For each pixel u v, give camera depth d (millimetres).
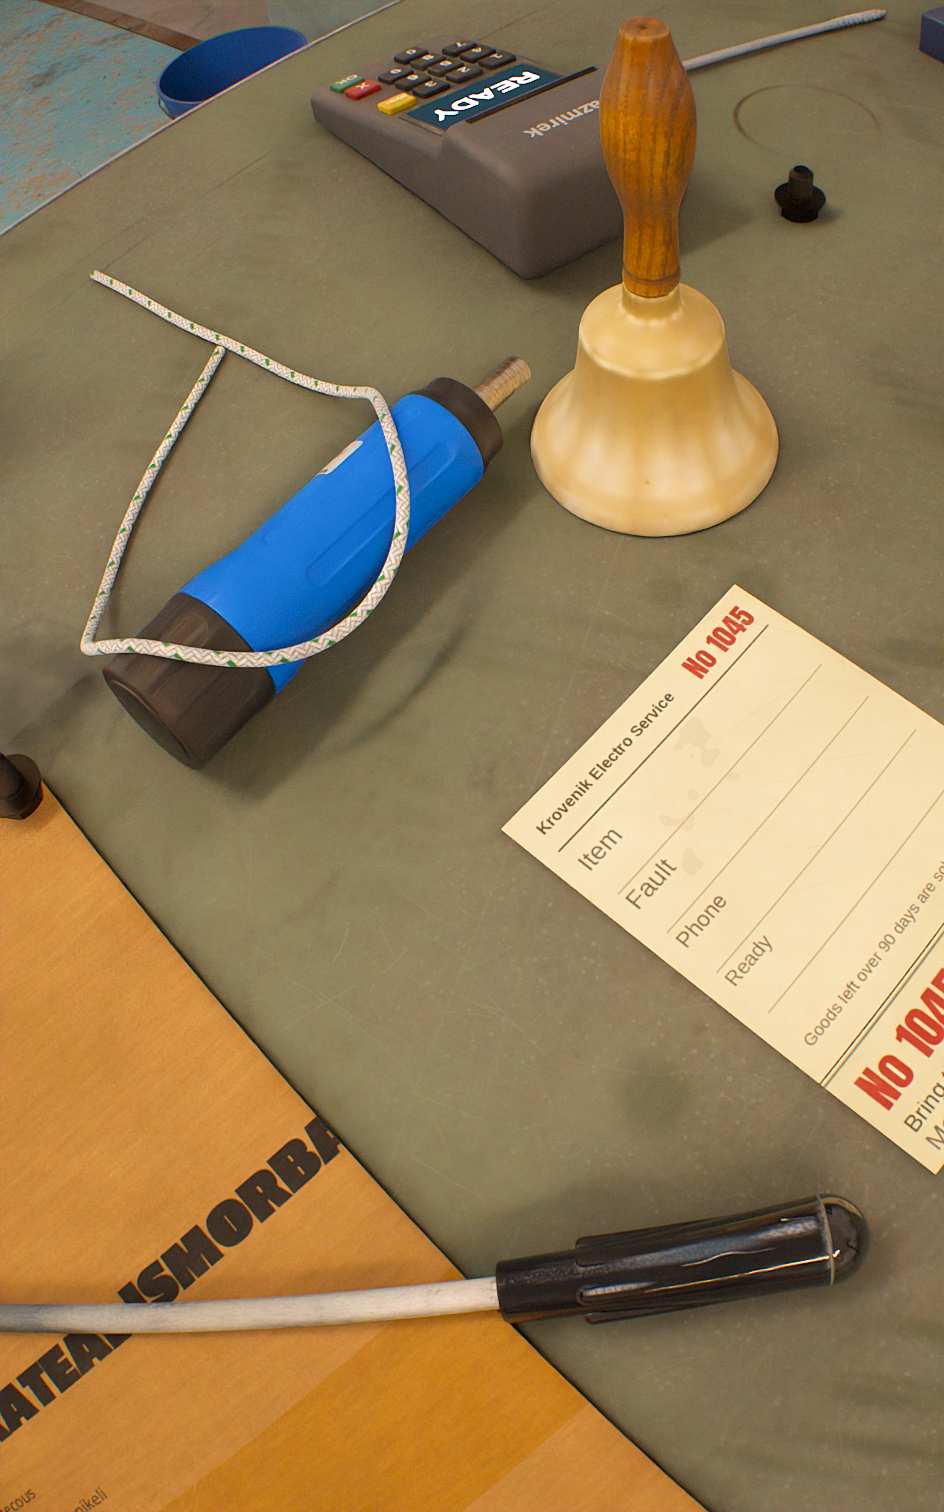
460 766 358
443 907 338
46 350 469
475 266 460
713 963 321
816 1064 305
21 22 2642
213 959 337
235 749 368
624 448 376
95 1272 293
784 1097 303
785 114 496
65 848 353
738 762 348
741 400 385
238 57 1952
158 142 537
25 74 2449
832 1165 293
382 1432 269
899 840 331
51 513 424
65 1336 285
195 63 1921
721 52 515
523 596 383
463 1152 305
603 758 353
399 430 372
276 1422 272
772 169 475
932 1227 282
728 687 360
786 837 336
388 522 366
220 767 366
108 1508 261
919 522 381
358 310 455
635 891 333
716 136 490
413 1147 307
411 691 371
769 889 329
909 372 413
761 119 495
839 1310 276
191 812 360
